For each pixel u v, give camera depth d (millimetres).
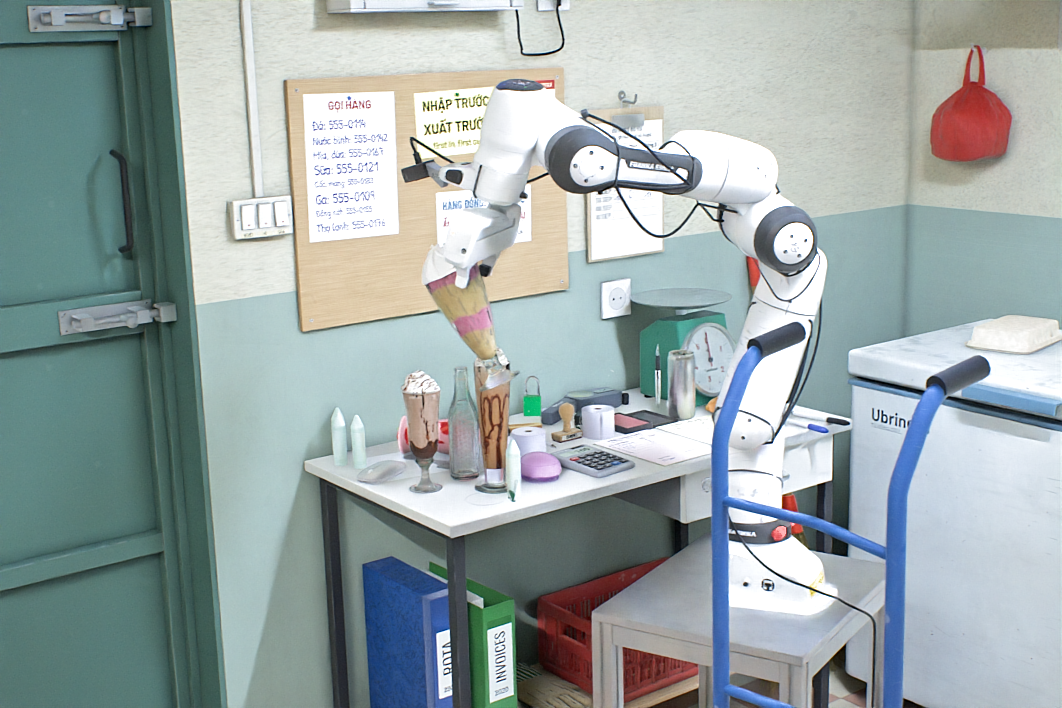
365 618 2932
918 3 3708
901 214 3824
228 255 2670
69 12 2534
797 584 2445
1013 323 3275
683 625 2411
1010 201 3579
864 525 3311
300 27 2685
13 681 2701
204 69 2584
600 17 3108
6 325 2559
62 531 2712
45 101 2565
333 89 2733
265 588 2831
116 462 2755
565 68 3073
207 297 2658
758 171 2275
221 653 2795
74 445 2699
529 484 2644
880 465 3245
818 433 2963
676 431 2955
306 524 2865
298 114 2698
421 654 2769
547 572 3270
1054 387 2873
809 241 2283
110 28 2583
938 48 3680
